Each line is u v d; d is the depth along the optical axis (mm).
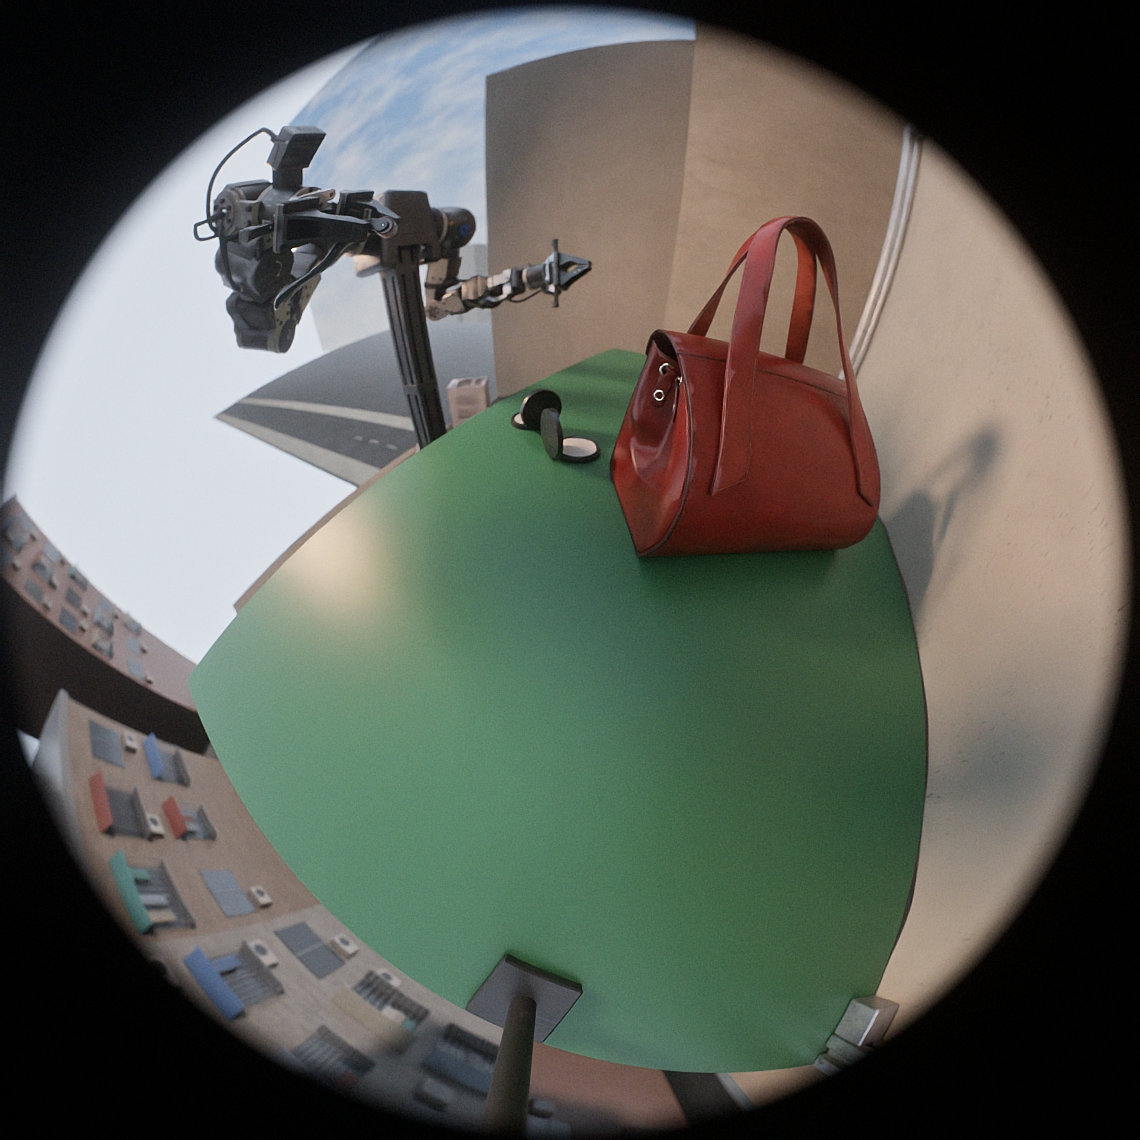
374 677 238
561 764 206
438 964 100
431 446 474
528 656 260
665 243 1095
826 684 237
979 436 169
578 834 174
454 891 141
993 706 107
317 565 313
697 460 232
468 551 331
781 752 203
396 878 140
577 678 249
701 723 224
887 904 85
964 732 132
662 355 274
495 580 308
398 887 136
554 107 521
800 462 240
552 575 314
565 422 528
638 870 155
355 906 117
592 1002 86
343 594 290
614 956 112
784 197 429
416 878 143
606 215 1074
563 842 170
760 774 193
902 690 221
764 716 224
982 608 156
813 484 247
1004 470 131
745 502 249
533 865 158
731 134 305
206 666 214
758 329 197
